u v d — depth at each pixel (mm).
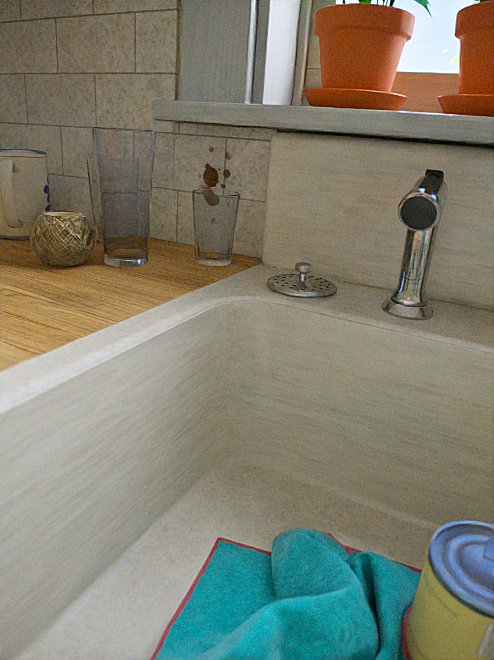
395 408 480
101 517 395
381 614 345
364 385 489
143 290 517
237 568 425
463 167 501
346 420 507
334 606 325
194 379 486
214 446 546
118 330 413
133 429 413
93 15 686
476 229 513
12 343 376
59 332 401
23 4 739
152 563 427
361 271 585
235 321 519
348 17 505
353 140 547
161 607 387
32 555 335
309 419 528
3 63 793
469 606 277
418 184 450
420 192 426
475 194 503
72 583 377
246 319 522
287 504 508
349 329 483
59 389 332
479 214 507
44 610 354
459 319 499
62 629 363
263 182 641
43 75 761
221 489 523
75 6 696
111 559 416
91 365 358
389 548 460
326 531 476
